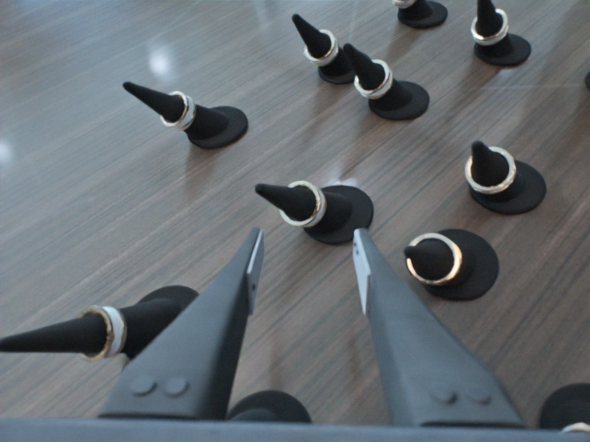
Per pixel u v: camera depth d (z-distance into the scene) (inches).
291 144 10.40
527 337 7.21
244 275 4.99
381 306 4.35
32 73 13.04
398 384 3.43
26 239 9.19
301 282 8.12
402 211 8.96
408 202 9.10
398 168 9.70
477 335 7.28
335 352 7.27
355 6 14.14
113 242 8.99
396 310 4.18
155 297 7.98
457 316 7.51
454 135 10.21
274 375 7.11
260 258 6.11
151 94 9.01
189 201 9.53
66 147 10.89
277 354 7.32
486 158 7.20
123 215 9.41
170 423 2.61
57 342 5.91
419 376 3.28
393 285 4.68
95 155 10.64
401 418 3.31
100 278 8.47
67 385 7.24
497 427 2.89
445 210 8.91
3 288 8.49
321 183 9.58
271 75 12.15
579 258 8.03
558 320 7.35
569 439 2.43
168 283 8.30
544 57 11.80
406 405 3.17
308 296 7.94
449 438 2.44
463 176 9.43
